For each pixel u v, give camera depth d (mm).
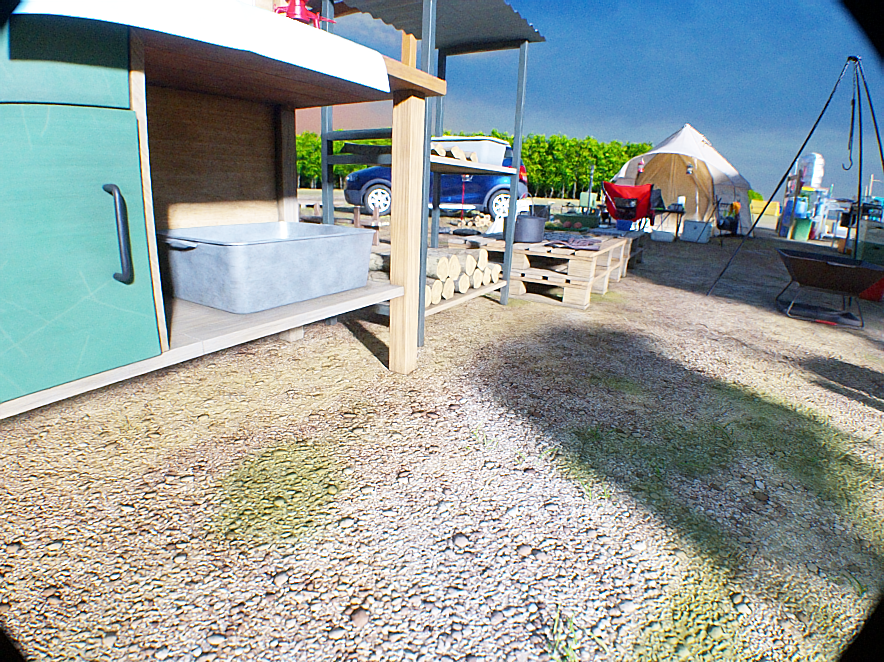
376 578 650
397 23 1868
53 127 511
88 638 499
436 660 528
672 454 1000
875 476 889
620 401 1262
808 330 2082
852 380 1455
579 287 2256
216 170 1287
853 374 1512
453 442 1024
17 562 591
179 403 1140
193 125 1196
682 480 904
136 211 630
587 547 723
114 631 518
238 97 1276
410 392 1266
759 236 9634
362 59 886
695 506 822
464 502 826
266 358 1469
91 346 609
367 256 1247
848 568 639
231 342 843
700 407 1237
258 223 1351
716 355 1671
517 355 1591
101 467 854
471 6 1631
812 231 10636
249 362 1430
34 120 489
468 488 866
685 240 6779
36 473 809
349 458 947
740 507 816
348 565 671
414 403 1202
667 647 540
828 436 1075
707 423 1146
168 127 1137
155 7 529
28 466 826
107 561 630
